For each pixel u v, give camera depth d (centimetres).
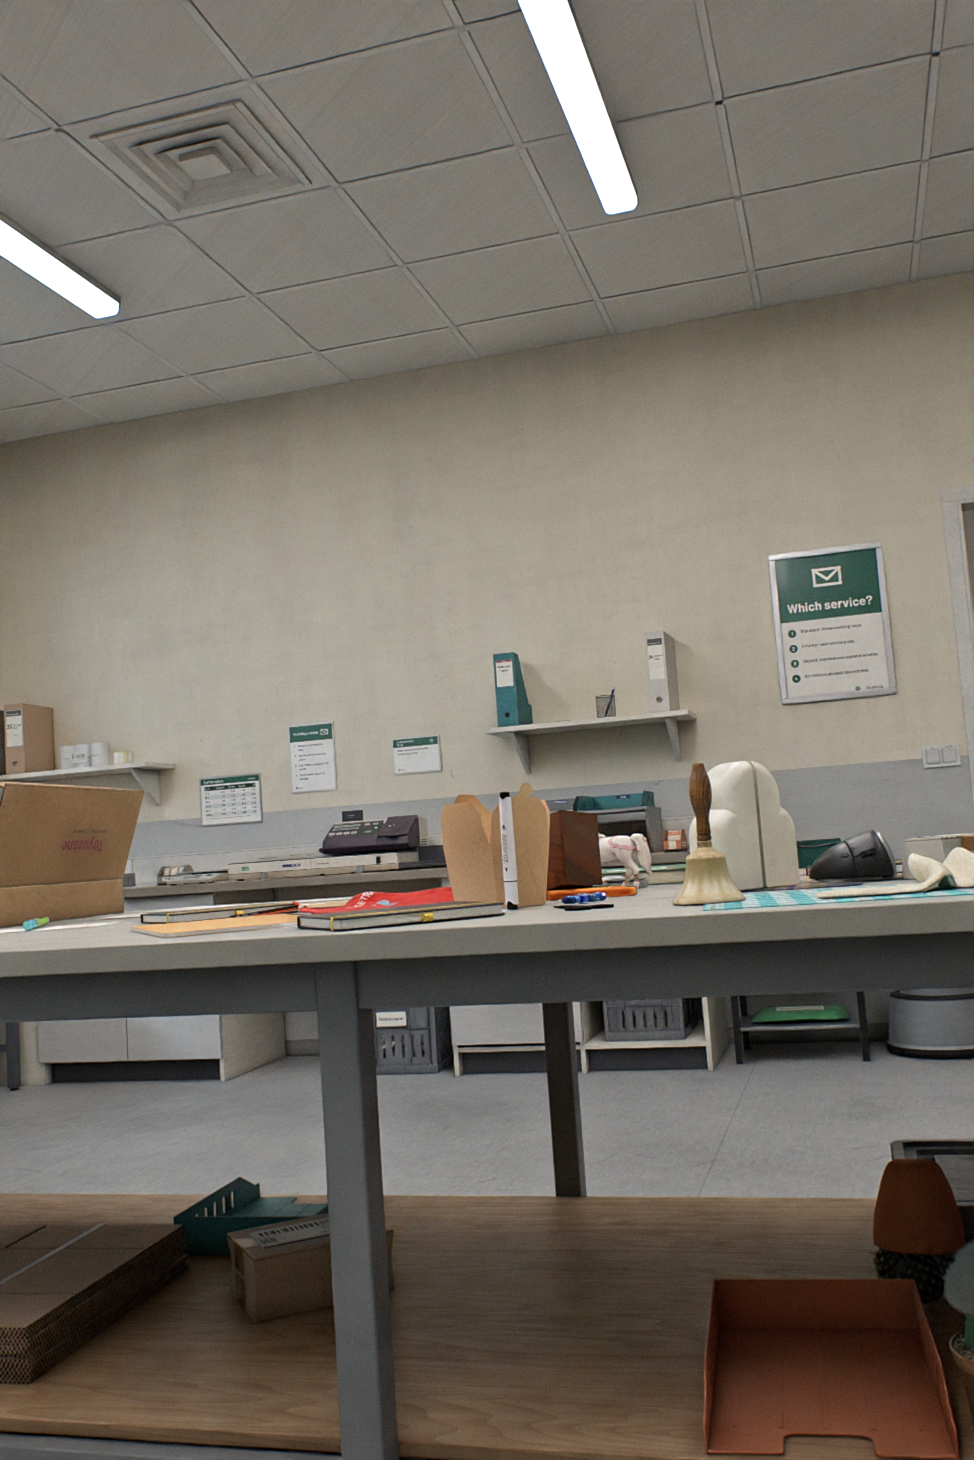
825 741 523.3
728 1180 318.8
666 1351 162.8
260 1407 154.5
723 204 451.7
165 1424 151.6
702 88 380.5
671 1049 476.8
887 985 128.5
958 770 508.4
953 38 364.6
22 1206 258.3
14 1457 152.6
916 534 519.6
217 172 403.0
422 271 487.2
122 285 481.4
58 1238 207.6
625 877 197.4
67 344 531.0
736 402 543.9
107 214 428.9
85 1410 157.2
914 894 133.4
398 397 586.8
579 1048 481.4
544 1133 385.2
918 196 455.2
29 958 148.3
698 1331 168.6
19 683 630.9
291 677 590.9
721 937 127.0
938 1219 169.5
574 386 564.1
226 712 598.7
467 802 166.5
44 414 609.0
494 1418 147.1
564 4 329.6
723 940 126.9
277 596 596.0
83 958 146.4
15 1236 210.5
